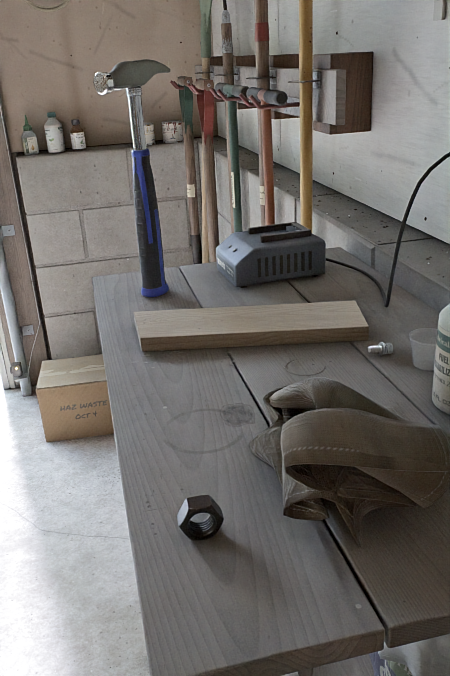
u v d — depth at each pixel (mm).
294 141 1673
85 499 1992
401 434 475
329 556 466
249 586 444
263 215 1541
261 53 1396
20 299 2558
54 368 2348
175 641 406
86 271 2513
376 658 747
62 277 2501
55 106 2354
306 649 396
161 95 2423
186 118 2182
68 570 1719
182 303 953
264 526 499
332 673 830
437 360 625
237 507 521
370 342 794
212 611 426
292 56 1488
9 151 2342
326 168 1486
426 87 1029
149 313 868
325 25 1378
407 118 1100
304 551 472
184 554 476
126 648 1482
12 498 2016
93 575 1697
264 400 583
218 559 469
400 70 1100
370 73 1194
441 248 1025
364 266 1064
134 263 2545
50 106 2351
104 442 2281
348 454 447
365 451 452
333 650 402
